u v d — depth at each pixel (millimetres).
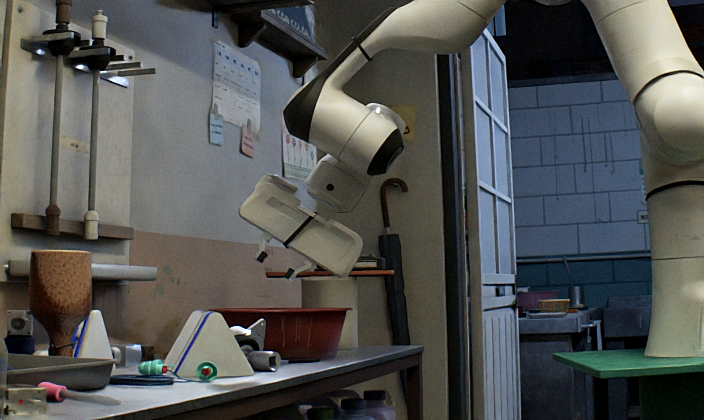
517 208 6086
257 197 1546
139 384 1266
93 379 1206
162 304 2041
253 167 2588
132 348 1635
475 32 1469
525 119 6222
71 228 1685
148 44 2119
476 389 3046
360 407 1913
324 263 1507
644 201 5844
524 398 4103
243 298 2432
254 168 2594
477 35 1479
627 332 5101
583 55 7737
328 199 1531
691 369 1101
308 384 1509
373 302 3064
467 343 3028
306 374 1492
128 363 1614
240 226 2467
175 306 2093
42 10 1724
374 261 2150
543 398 4077
